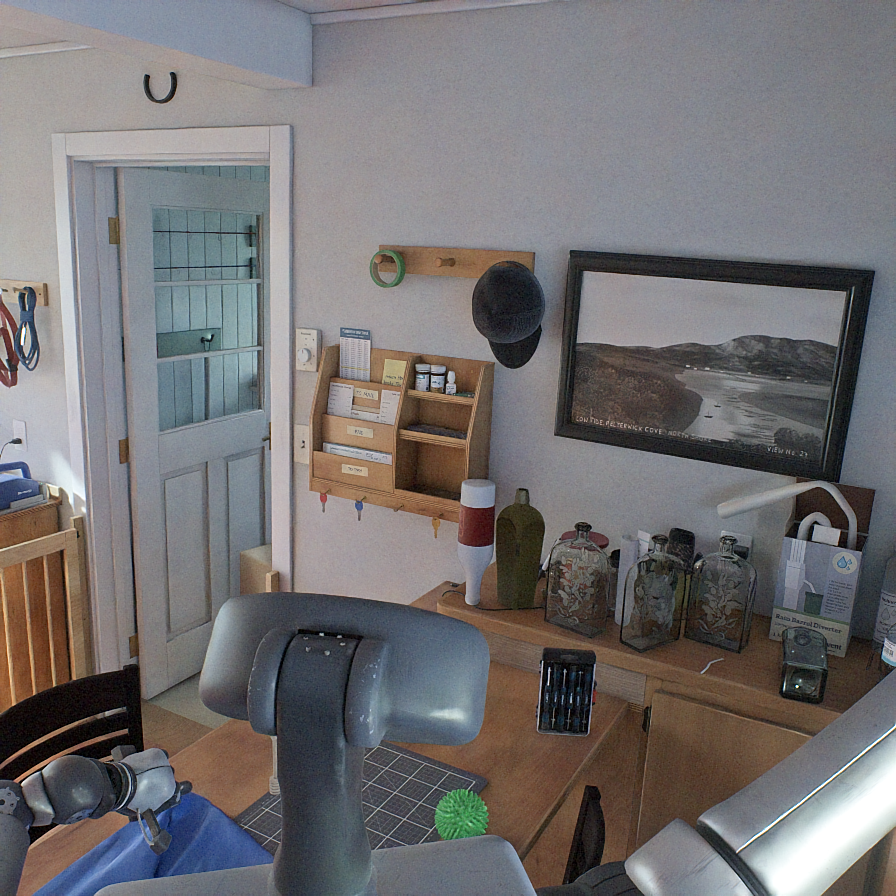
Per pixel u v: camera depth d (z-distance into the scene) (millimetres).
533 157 2028
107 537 3140
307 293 2423
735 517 1957
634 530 2082
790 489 1787
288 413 2518
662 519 2042
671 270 1857
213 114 2466
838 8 1669
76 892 1187
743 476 1931
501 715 1709
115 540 3160
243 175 3751
